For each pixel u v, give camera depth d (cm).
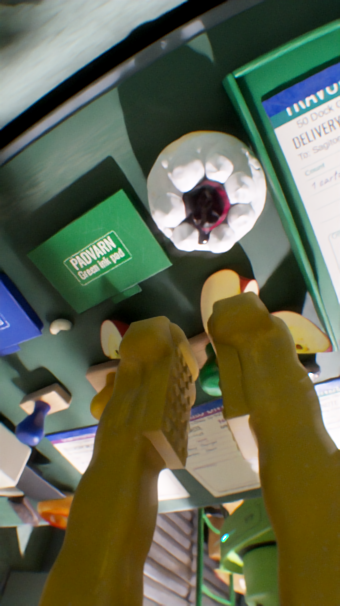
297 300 30.6
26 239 30.2
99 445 7.7
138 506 6.4
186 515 168.4
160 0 17.9
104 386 34.3
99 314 34.0
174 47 21.0
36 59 17.1
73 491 56.2
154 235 27.6
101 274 29.5
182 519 161.9
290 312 29.3
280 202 21.3
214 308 9.2
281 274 29.3
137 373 9.3
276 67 20.5
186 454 8.2
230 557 76.2
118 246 27.8
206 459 45.7
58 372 39.5
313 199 24.9
